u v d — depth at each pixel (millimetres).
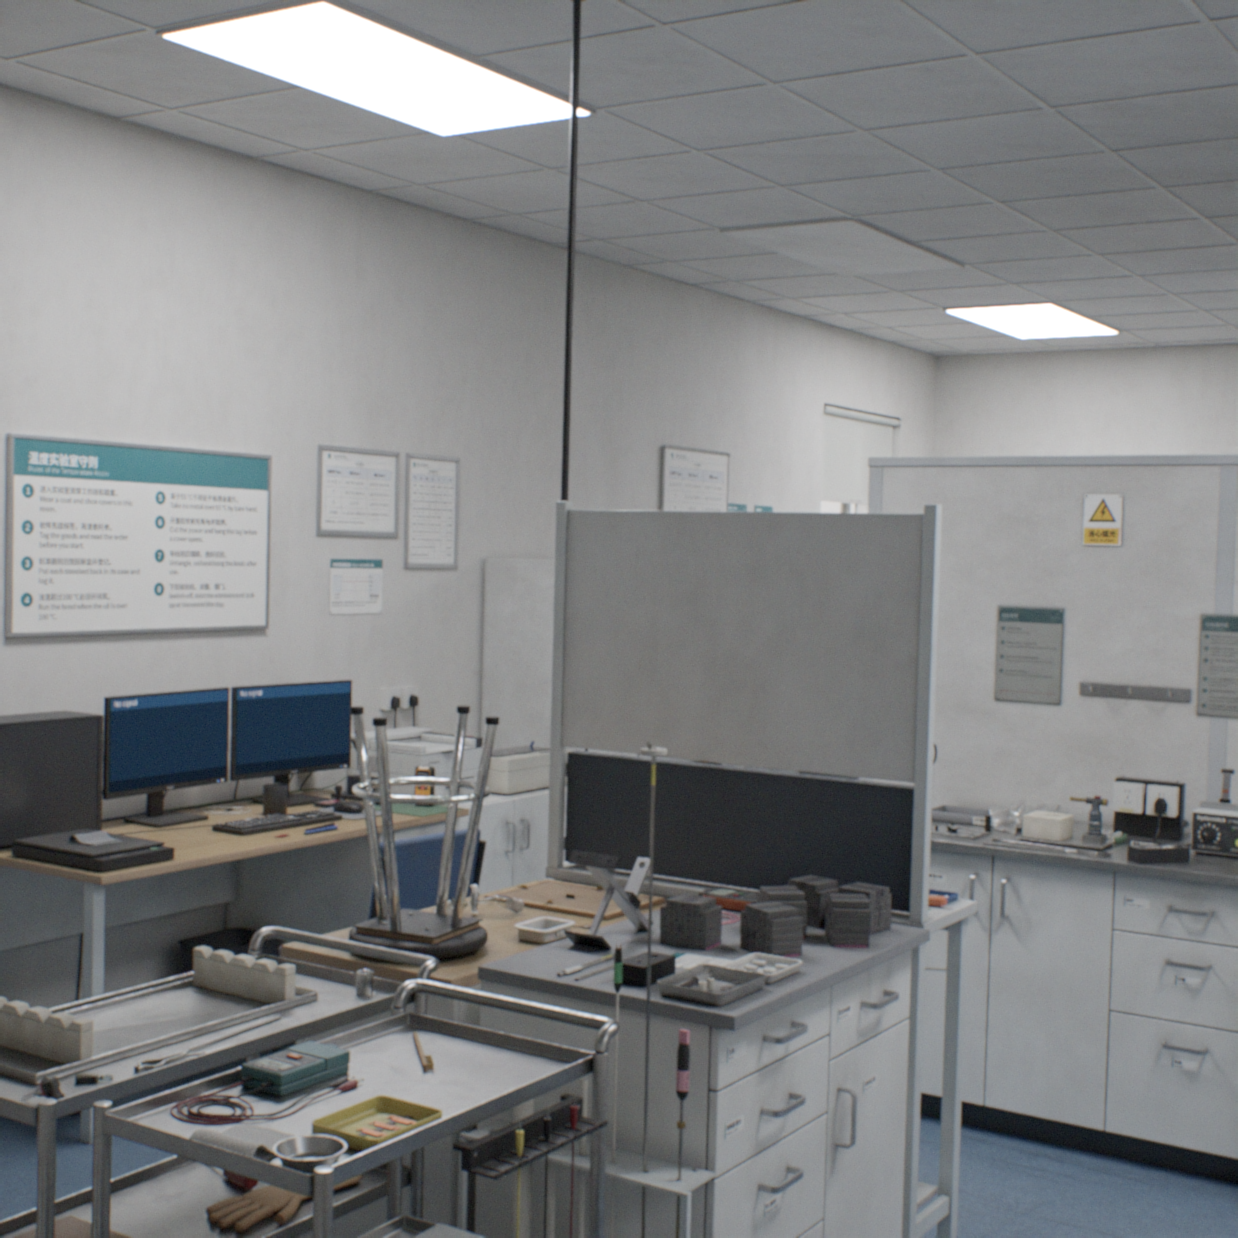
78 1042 2635
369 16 4254
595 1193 2635
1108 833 4937
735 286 8441
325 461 6272
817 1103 3227
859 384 10131
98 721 5145
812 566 3754
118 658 5506
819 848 3788
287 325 6082
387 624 6617
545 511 7475
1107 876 4659
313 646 6272
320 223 6200
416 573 6751
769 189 6159
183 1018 2924
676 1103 2937
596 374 7763
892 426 10646
